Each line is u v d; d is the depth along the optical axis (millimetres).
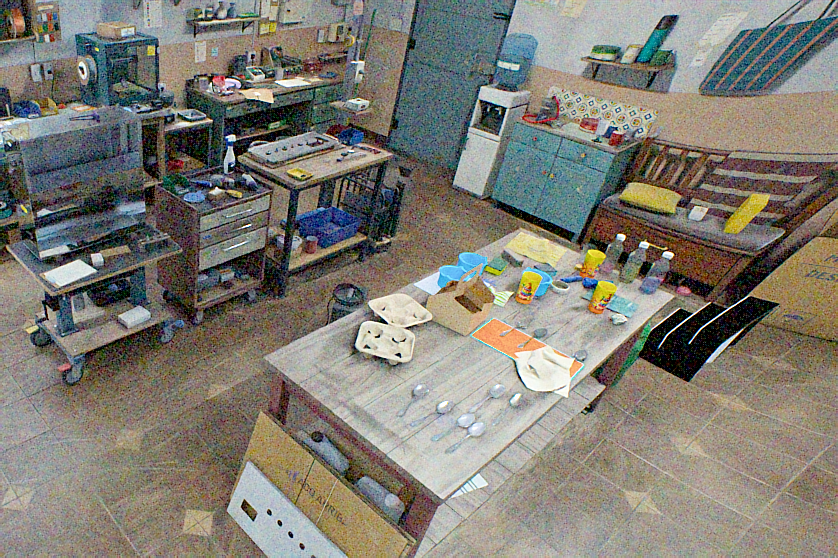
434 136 5746
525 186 4724
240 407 3024
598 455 2817
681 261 3969
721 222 3927
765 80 3769
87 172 2819
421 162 5881
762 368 3394
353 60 3769
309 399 2044
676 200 4015
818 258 3514
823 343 3602
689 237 3880
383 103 6069
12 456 2732
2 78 4122
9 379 3154
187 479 2648
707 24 3898
